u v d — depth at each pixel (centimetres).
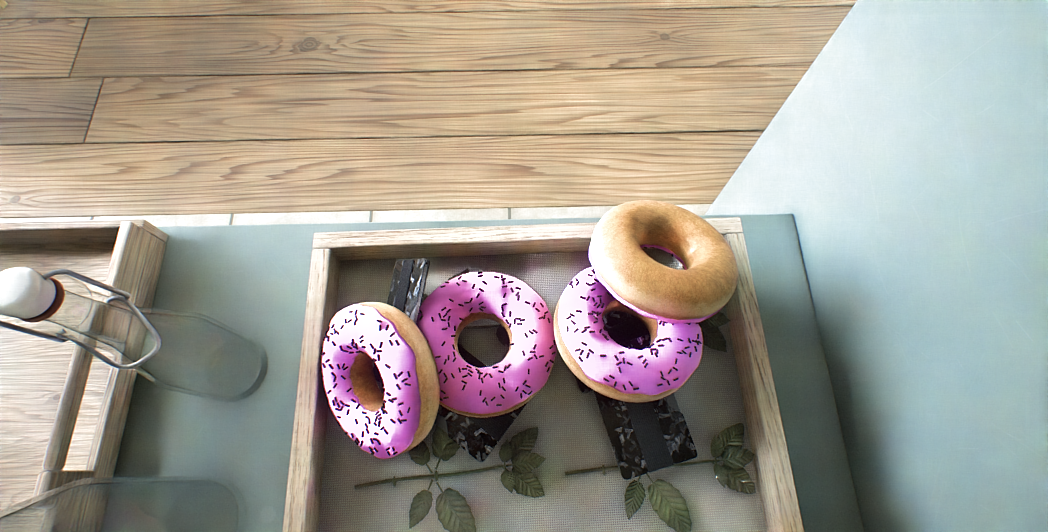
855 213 42.1
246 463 43.3
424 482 37.9
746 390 39.3
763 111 83.2
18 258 48.8
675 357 34.8
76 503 39.2
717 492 37.8
